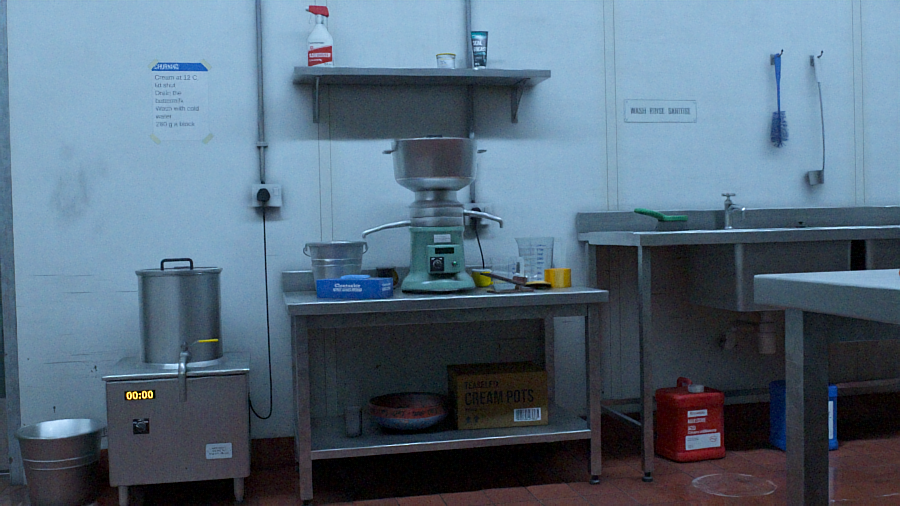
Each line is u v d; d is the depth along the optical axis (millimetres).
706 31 3816
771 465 3311
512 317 3062
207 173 3394
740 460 3394
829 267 3310
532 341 3680
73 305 3302
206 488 3196
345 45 3494
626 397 3773
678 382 3547
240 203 3423
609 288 3746
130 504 3019
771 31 3881
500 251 3643
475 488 3125
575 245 3710
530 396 3206
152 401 2900
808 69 3923
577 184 3707
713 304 3431
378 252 3538
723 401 3430
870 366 4021
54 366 3293
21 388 3270
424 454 3580
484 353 3638
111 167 3321
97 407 3328
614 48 3729
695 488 3053
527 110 3655
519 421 3204
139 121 3338
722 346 3807
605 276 3741
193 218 3387
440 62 3439
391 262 3550
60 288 3292
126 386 2882
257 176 3434
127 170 3333
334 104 3490
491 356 3645
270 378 3384
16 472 3271
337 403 3517
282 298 3463
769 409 3901
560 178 3691
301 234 3474
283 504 2990
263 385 3455
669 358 3810
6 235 3248
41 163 3268
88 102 3299
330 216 3496
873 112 3997
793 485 1150
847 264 3326
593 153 3719
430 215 3142
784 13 3893
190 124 3376
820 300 1044
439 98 3577
